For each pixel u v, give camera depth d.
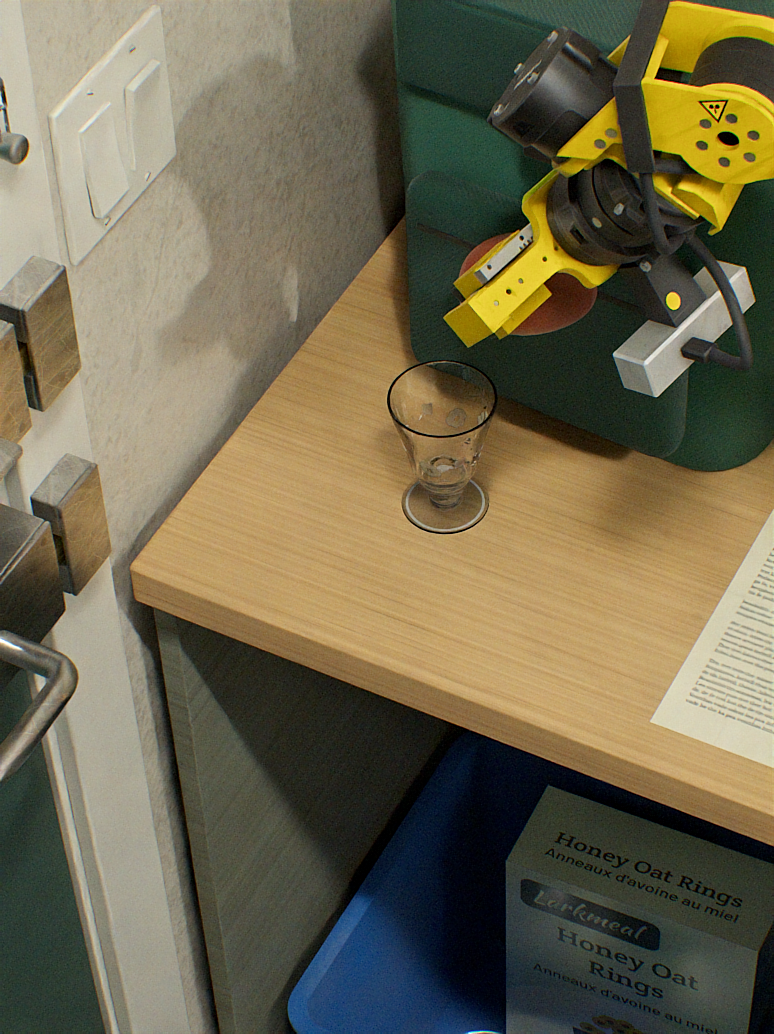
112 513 1.760
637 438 1.743
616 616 1.716
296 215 1.866
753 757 1.636
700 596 1.725
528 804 2.448
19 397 1.511
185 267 1.737
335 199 1.917
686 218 1.379
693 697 1.669
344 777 2.224
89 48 1.531
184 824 2.046
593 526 1.769
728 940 2.239
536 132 1.360
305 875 2.217
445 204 1.702
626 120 1.324
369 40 1.878
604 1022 2.416
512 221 1.684
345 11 1.826
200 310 1.778
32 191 1.494
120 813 1.887
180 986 2.102
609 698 1.671
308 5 1.771
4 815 1.765
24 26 1.459
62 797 1.831
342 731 2.183
